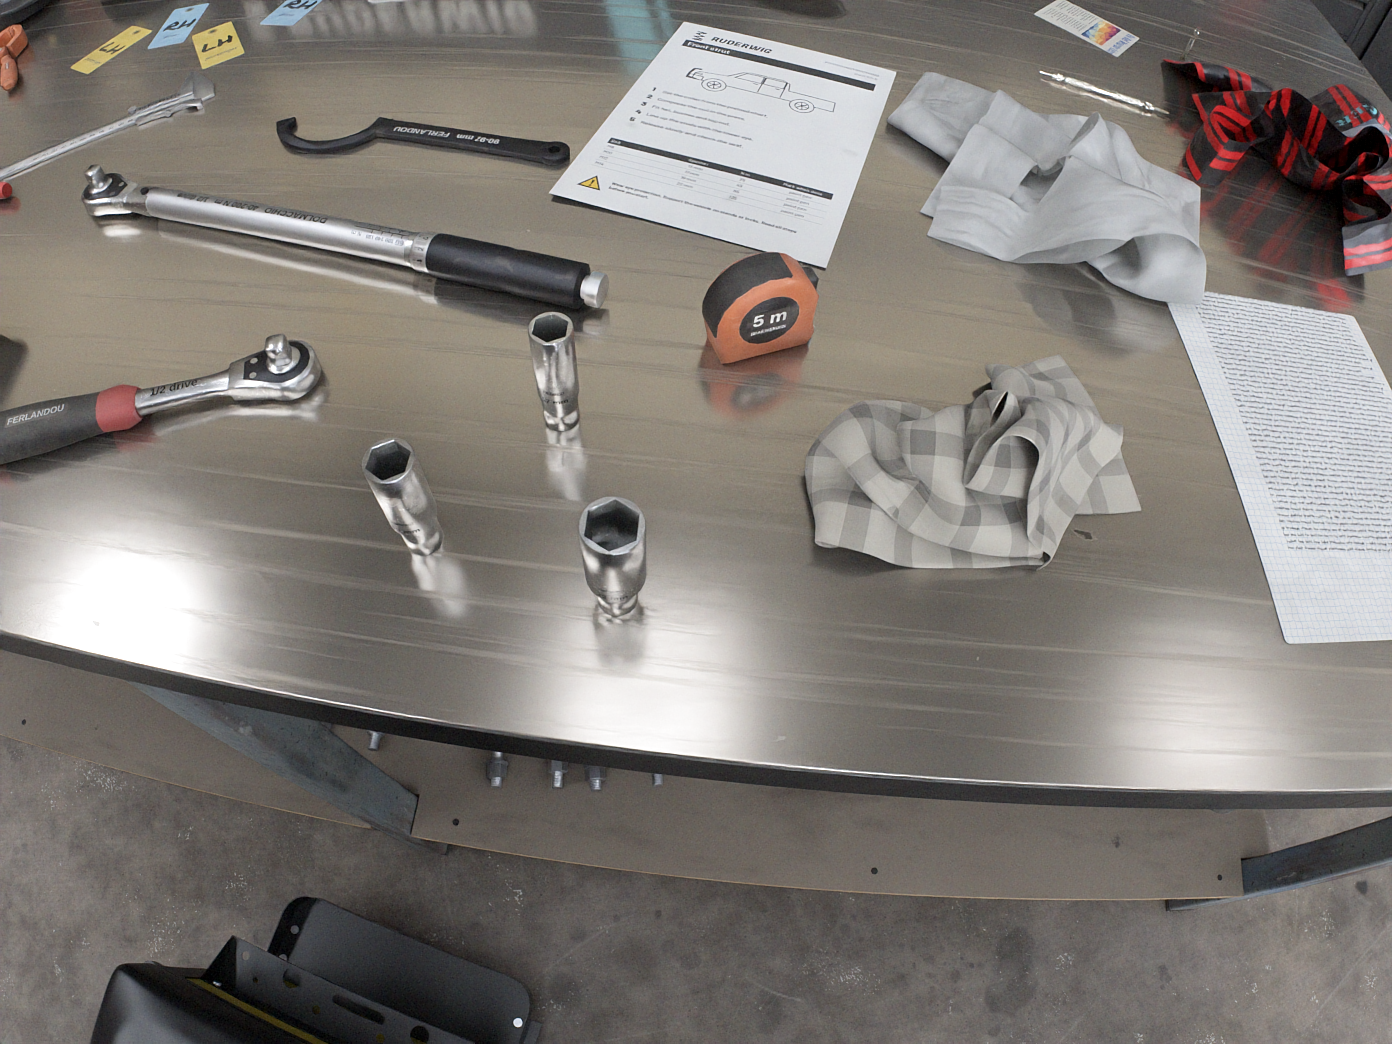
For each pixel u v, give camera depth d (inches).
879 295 21.80
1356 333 22.95
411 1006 36.67
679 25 28.74
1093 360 21.19
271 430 18.59
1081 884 37.83
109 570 16.48
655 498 18.22
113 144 24.42
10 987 37.27
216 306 20.54
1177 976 42.41
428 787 38.85
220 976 30.01
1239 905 44.56
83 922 40.11
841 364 20.47
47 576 16.27
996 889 37.68
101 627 15.79
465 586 16.91
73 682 39.70
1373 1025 39.98
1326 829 47.02
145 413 18.22
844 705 16.09
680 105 25.84
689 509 18.13
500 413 19.15
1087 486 18.89
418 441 18.64
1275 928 43.72
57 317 20.22
